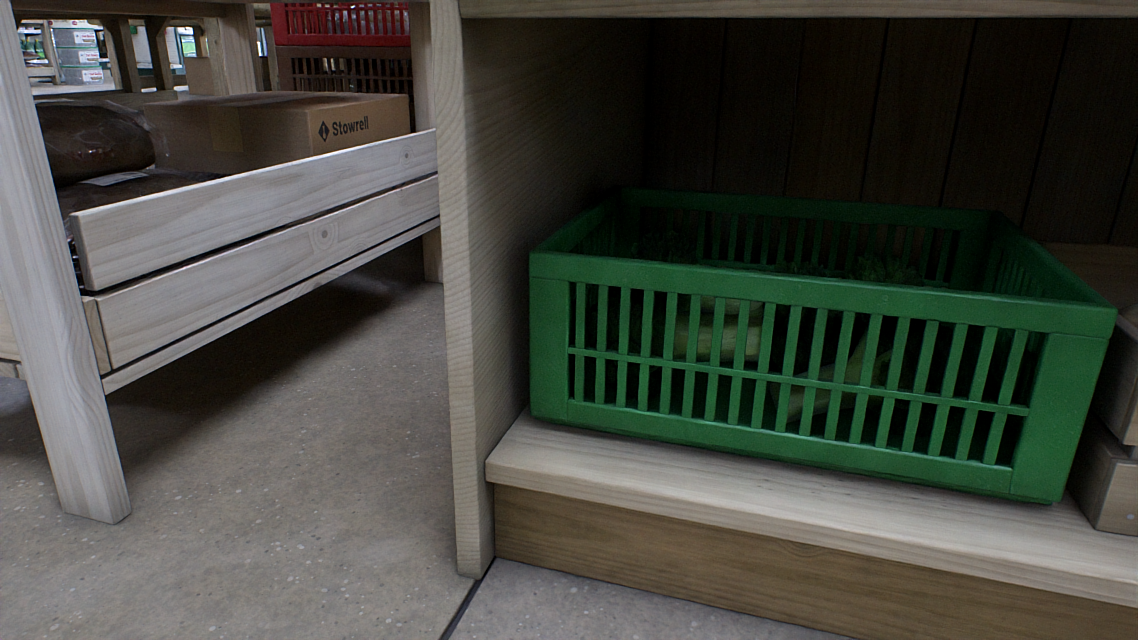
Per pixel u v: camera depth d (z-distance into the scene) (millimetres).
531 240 626
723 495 532
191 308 724
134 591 586
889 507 520
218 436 815
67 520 671
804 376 535
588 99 751
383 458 775
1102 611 480
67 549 633
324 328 1121
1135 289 697
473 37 468
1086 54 889
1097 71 892
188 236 709
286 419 852
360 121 1060
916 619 523
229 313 776
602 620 561
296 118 939
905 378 534
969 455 564
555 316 576
